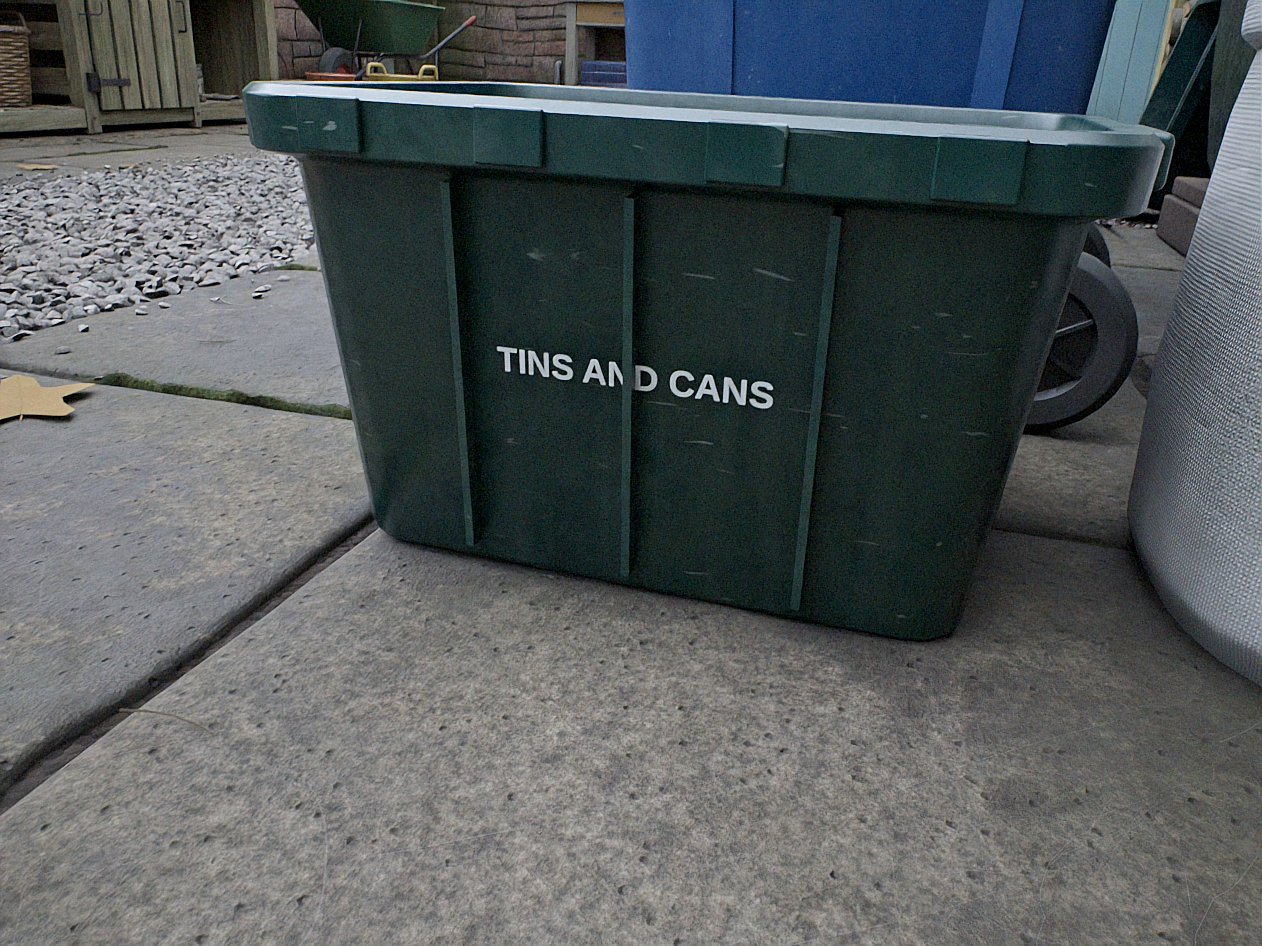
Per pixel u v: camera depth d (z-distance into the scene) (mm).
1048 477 972
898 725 587
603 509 701
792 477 643
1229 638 641
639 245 608
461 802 512
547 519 720
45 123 3808
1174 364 727
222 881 458
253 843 480
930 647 669
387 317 690
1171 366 732
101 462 904
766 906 457
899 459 614
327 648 641
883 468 620
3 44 3702
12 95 3779
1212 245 692
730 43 1093
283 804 506
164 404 1057
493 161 585
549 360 663
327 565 766
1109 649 677
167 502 831
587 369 657
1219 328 658
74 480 865
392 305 685
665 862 480
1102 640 688
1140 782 549
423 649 645
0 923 431
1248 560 621
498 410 693
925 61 1036
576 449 686
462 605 699
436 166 612
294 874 463
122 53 4082
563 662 635
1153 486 744
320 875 463
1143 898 470
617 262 618
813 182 538
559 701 598
